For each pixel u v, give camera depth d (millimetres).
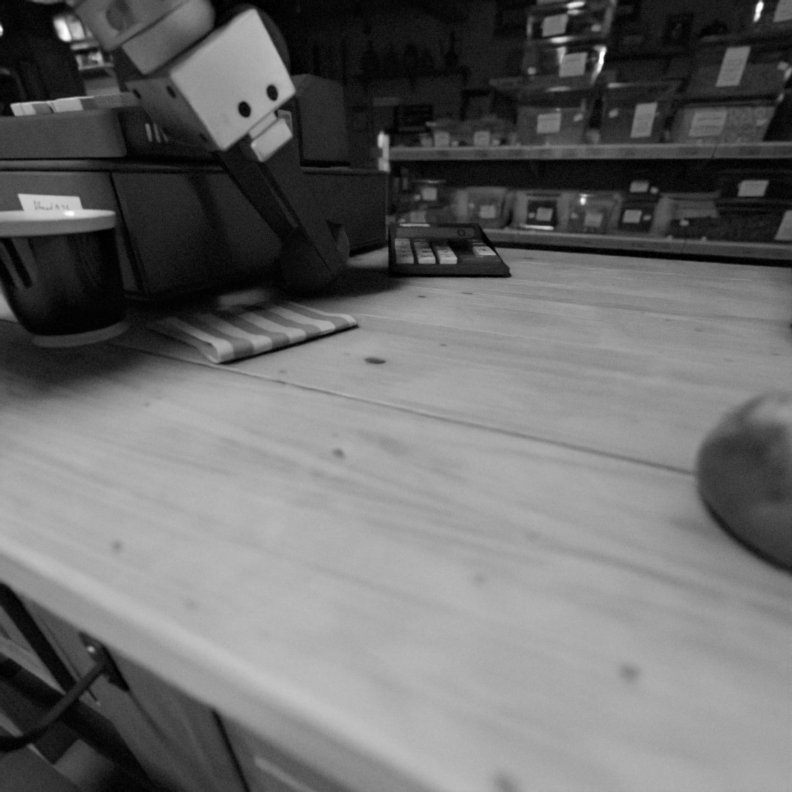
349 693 90
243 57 228
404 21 5603
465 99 3868
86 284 256
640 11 4687
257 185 345
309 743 94
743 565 121
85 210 289
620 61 4916
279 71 242
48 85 2882
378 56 5909
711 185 1884
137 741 289
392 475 156
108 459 163
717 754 81
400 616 106
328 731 86
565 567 120
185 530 131
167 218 322
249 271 411
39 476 153
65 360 248
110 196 290
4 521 133
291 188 285
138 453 167
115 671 215
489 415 196
